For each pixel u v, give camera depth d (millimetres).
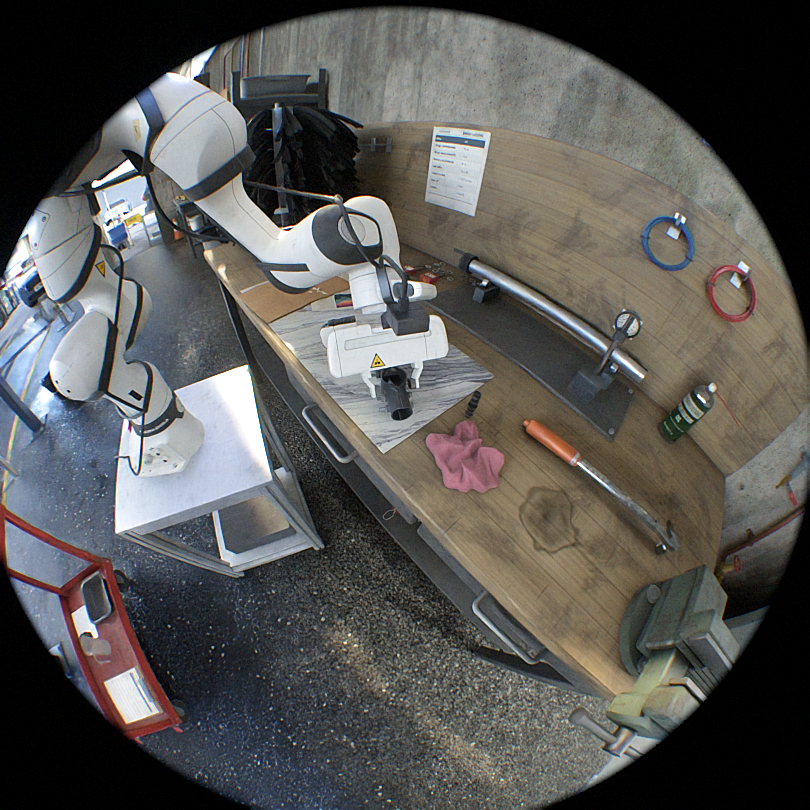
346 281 758
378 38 404
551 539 365
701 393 389
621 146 317
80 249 181
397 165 790
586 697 715
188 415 550
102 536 965
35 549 729
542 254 642
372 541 1189
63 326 2178
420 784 504
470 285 795
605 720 603
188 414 552
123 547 968
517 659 625
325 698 756
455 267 898
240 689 716
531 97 368
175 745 420
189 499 498
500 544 361
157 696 473
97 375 283
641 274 461
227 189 243
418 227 911
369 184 941
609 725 576
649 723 101
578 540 364
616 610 291
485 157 567
